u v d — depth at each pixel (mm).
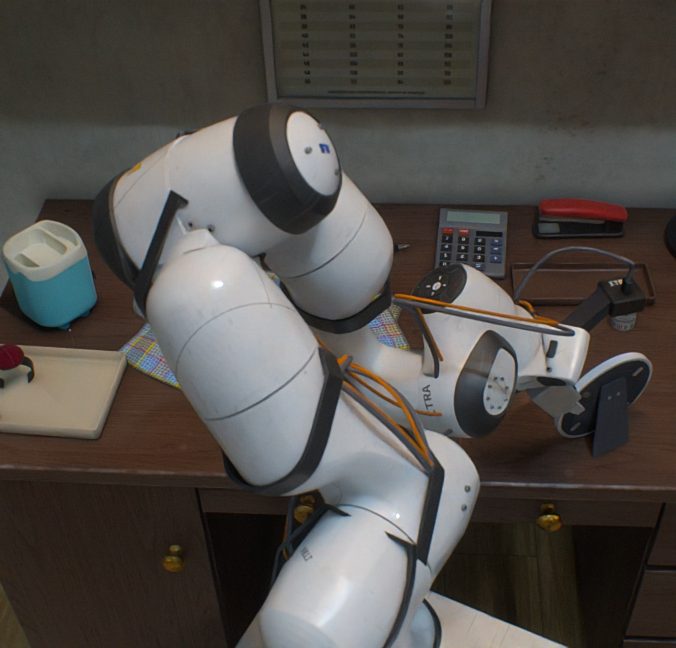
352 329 1006
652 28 1511
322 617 788
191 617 1623
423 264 1634
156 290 771
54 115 1691
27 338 1542
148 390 1454
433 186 1733
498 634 1192
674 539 1399
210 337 753
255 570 1951
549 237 1666
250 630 1208
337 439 797
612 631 1662
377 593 808
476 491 918
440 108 1613
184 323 753
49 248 1536
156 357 1491
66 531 1489
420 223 1712
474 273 1092
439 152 1686
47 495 1433
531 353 1146
